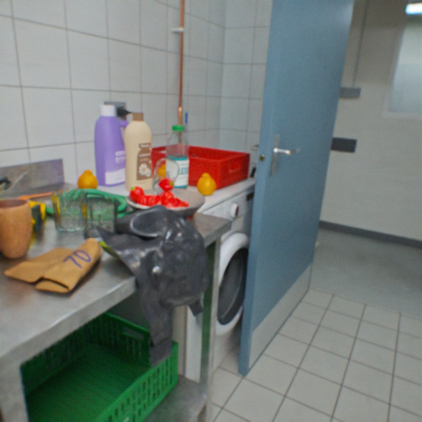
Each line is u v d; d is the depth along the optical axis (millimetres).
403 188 3172
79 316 596
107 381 1268
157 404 1188
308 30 1377
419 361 1799
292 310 2127
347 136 3285
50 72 1257
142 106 1702
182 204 953
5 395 528
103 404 1174
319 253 3014
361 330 2020
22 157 1230
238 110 2307
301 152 1626
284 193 1545
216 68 2214
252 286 1479
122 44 1517
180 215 918
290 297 2017
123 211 1085
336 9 1619
